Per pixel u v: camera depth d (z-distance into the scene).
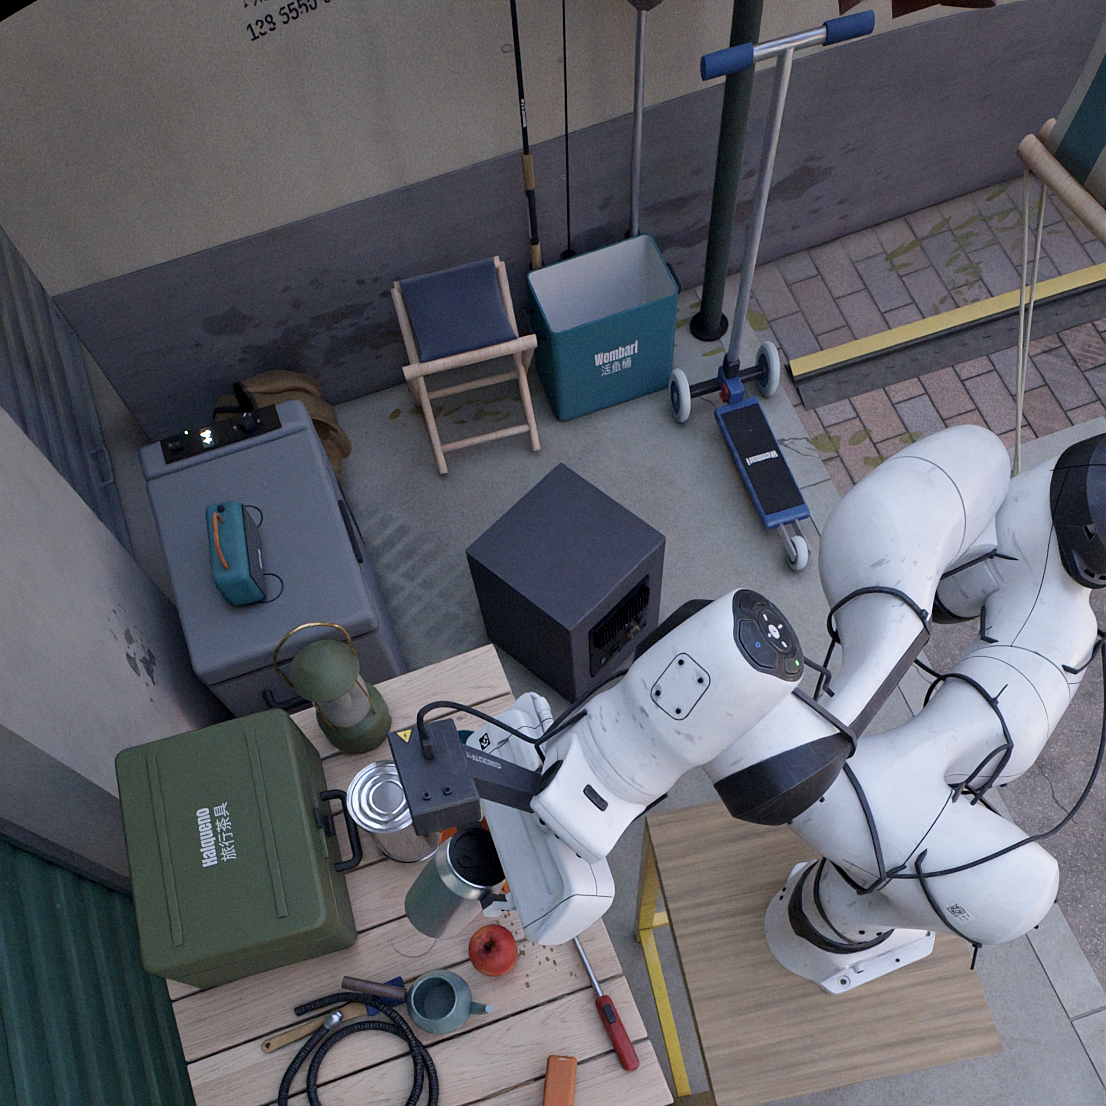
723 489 1.990
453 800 0.482
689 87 1.729
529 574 1.597
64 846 1.275
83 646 1.261
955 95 1.922
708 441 2.027
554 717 1.862
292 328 1.906
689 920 1.016
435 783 0.485
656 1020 1.680
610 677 0.583
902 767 0.640
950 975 0.981
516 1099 0.968
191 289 1.765
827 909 0.799
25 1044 1.058
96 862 1.355
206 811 0.951
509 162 1.741
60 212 1.575
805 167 1.961
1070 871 1.708
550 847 0.568
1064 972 1.655
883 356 2.058
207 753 0.969
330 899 0.944
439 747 0.493
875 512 0.603
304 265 1.792
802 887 0.874
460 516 2.013
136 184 1.573
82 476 1.958
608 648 1.755
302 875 0.924
